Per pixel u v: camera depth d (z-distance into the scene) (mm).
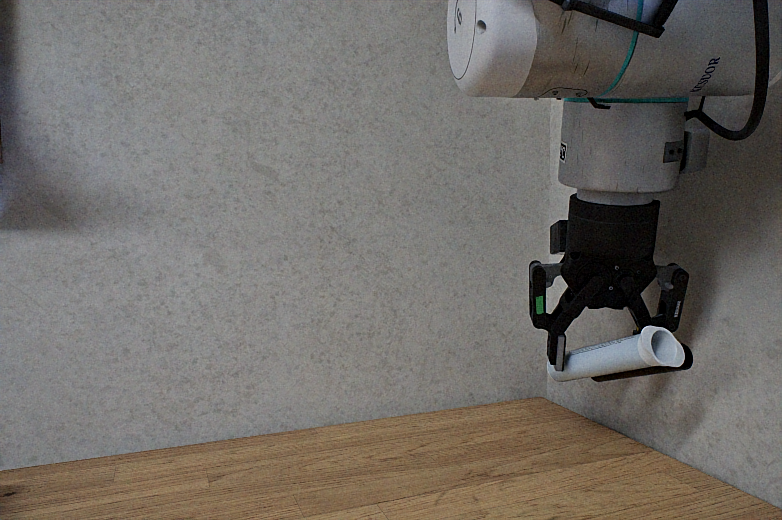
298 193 670
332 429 668
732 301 543
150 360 624
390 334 721
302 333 682
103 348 607
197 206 631
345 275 696
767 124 506
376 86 695
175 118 618
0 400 577
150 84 607
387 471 558
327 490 520
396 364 727
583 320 736
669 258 608
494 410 730
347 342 702
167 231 622
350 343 703
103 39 589
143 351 621
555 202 780
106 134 596
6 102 563
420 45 712
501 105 757
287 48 655
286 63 656
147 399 625
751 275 524
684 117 474
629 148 464
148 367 624
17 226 573
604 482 532
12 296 575
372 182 701
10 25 560
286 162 663
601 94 386
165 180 618
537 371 803
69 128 583
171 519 471
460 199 744
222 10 628
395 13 698
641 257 506
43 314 585
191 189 628
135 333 617
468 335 761
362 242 701
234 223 646
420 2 708
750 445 530
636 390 657
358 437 644
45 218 581
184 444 642
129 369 617
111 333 609
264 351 667
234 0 632
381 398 722
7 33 560
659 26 336
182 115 620
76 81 583
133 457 594
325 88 673
